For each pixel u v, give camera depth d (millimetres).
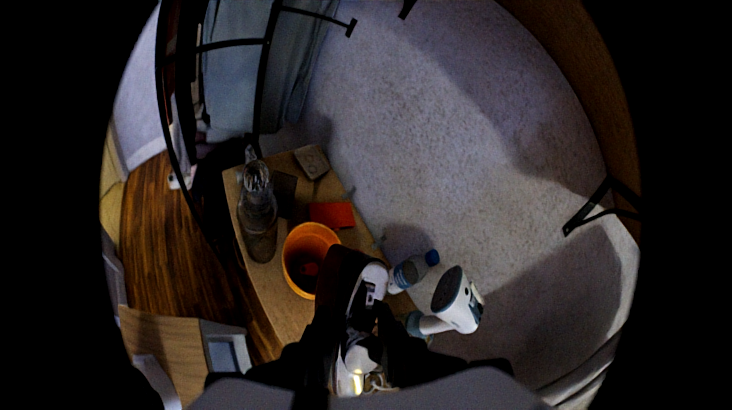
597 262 116
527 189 262
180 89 268
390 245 589
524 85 204
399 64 383
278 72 479
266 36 283
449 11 244
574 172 164
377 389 350
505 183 298
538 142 220
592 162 117
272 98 546
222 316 689
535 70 172
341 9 426
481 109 291
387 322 82
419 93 377
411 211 495
